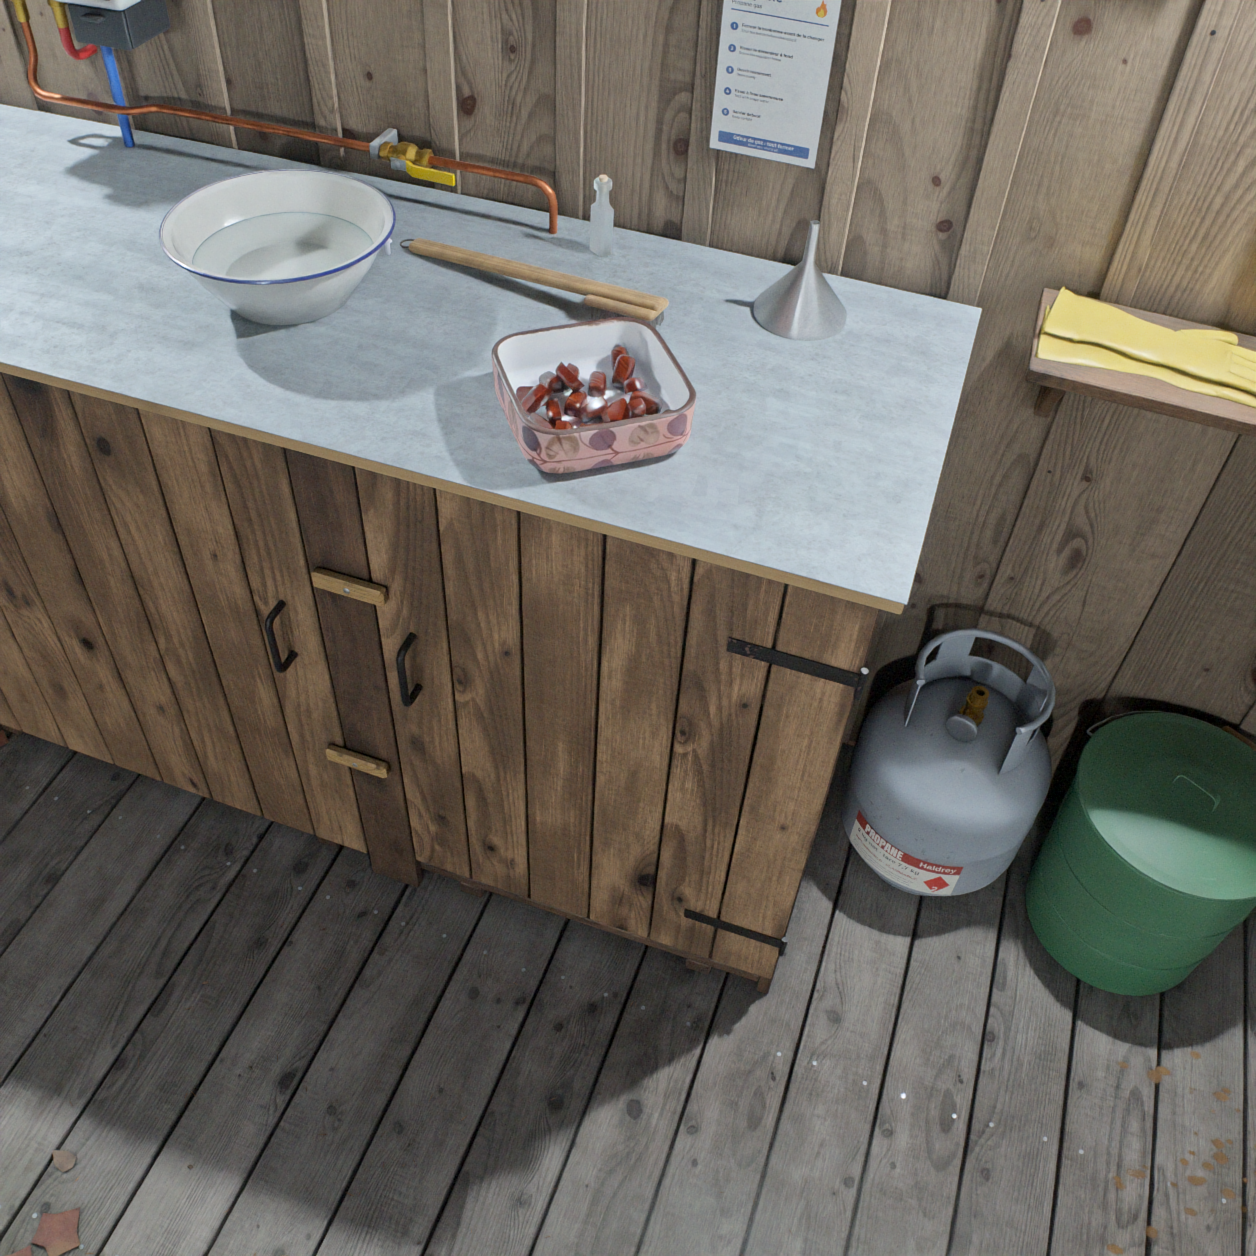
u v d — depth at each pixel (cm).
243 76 169.1
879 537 123.2
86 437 145.3
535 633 142.3
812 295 146.6
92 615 174.0
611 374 139.0
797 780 145.1
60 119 182.4
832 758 140.0
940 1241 163.9
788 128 147.4
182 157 174.7
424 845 188.1
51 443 148.5
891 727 186.1
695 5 141.7
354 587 145.1
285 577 151.4
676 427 126.4
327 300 141.6
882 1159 171.6
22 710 204.2
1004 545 182.0
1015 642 181.9
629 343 139.0
